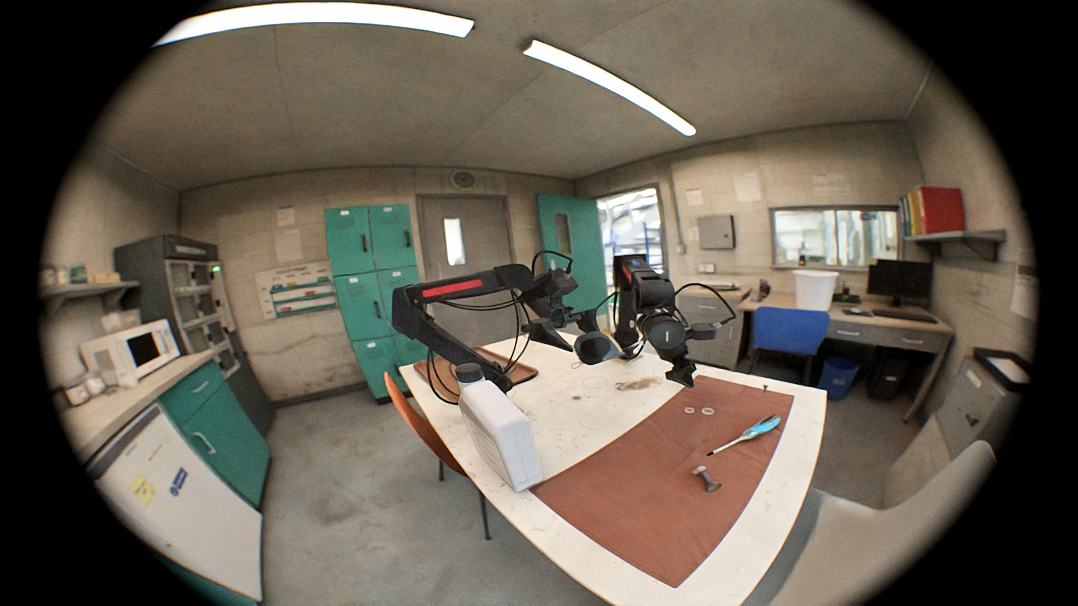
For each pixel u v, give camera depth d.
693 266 2.257
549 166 2.495
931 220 0.383
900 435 0.451
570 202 2.726
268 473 0.755
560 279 0.471
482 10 0.389
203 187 0.911
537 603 0.312
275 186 1.330
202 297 0.944
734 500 0.240
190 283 0.749
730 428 0.424
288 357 1.586
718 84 0.823
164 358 0.475
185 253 0.693
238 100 0.409
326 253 1.715
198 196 0.904
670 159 2.057
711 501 0.254
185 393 0.443
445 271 2.356
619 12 0.402
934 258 0.539
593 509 0.290
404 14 0.313
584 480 0.362
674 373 0.432
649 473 0.354
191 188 0.832
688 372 0.422
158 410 0.267
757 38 0.357
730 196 1.769
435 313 2.339
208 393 0.597
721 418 0.466
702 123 1.358
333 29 0.289
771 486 0.238
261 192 1.269
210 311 0.991
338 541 0.476
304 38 0.270
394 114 1.082
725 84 0.805
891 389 0.706
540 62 0.785
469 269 2.493
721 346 1.787
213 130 0.487
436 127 1.366
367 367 1.629
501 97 1.103
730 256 1.945
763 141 1.335
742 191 1.668
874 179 0.772
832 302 1.193
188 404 0.434
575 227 2.809
